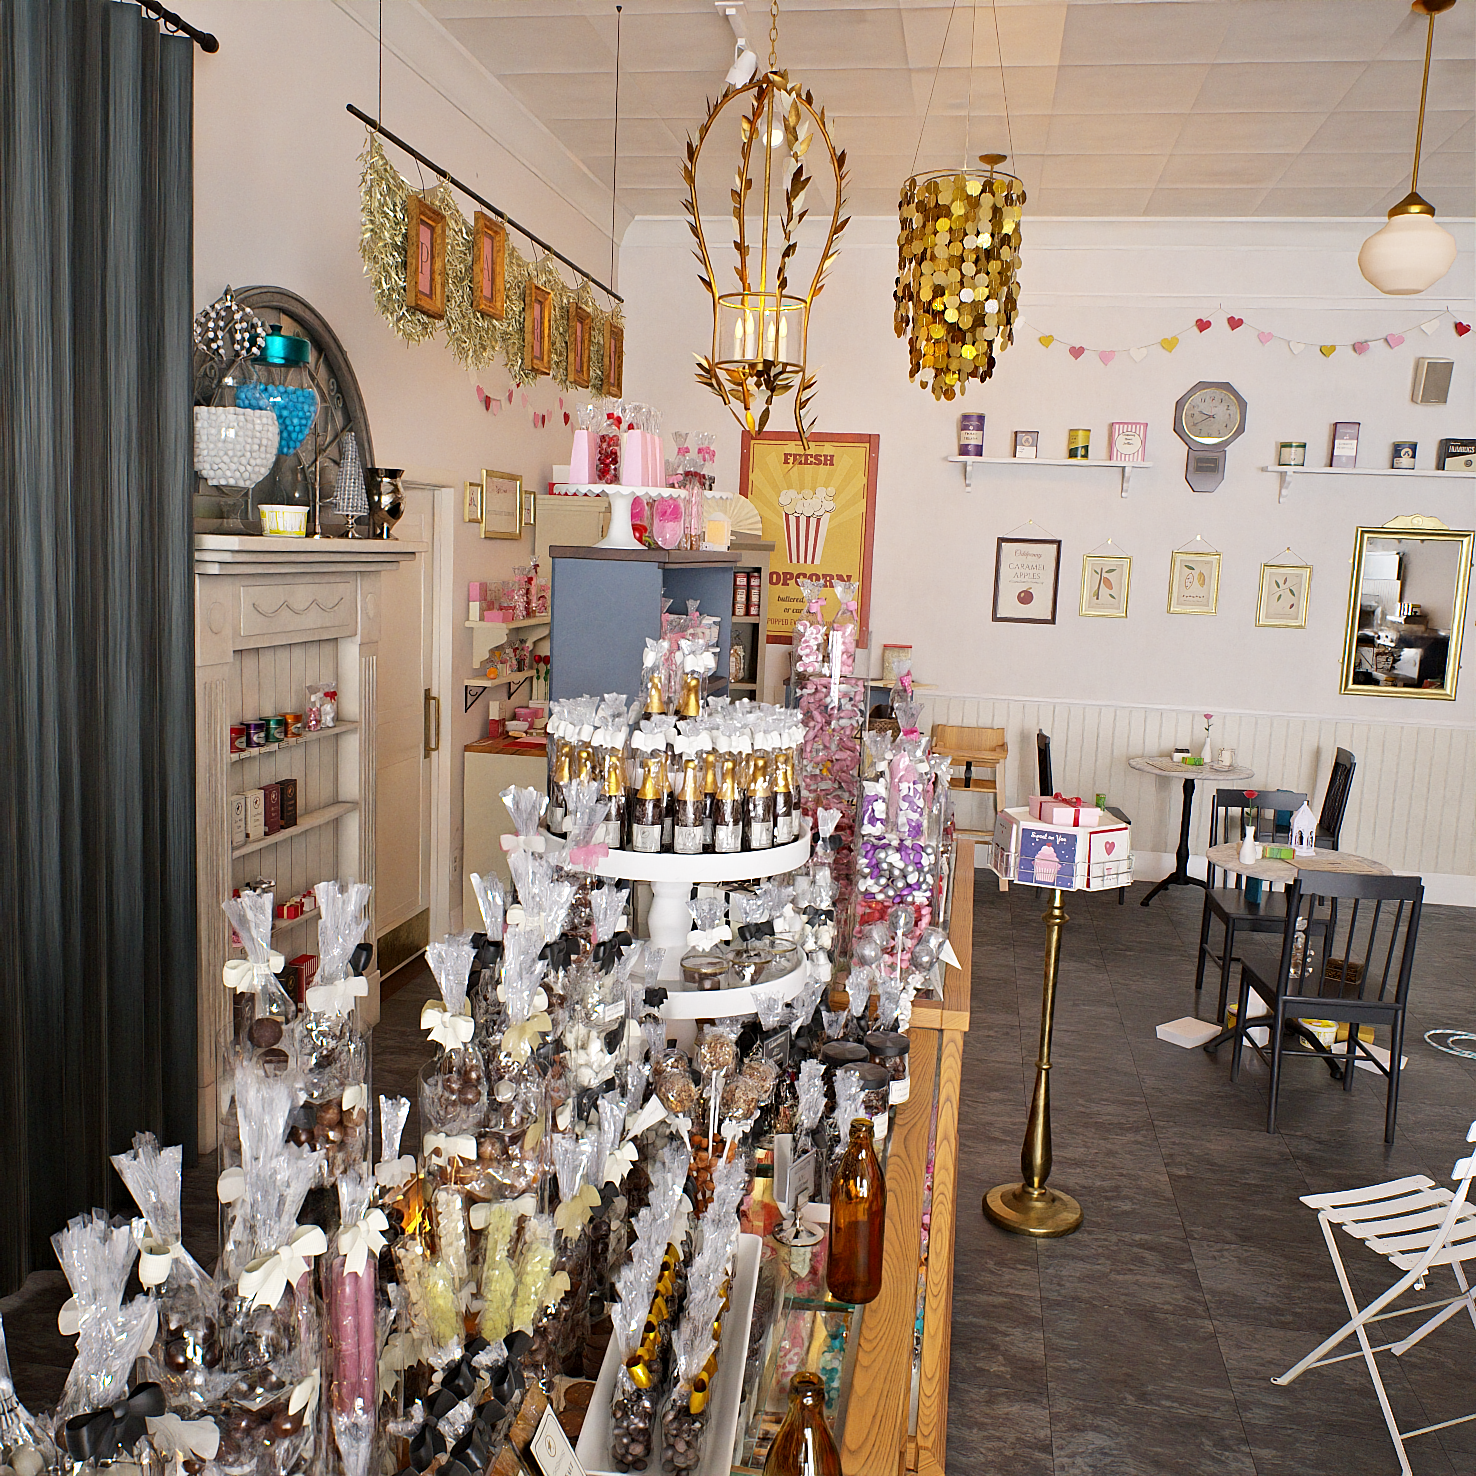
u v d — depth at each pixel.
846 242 7.759
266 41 4.101
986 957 6.305
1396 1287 2.803
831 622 8.073
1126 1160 4.224
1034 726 7.967
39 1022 3.217
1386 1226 2.938
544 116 6.089
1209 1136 4.428
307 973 4.574
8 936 3.086
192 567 3.608
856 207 7.487
